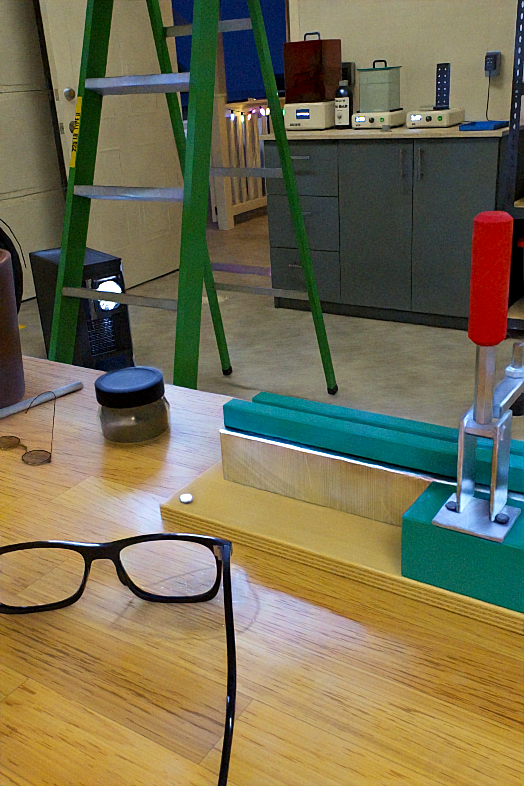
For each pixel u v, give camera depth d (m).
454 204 3.347
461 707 0.352
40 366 0.811
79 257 2.398
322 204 3.691
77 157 2.310
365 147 3.476
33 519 0.526
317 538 0.462
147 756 0.338
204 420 0.659
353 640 0.397
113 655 0.397
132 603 0.435
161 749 0.341
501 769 0.321
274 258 3.946
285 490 0.507
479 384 0.372
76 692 0.375
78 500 0.546
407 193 3.444
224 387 3.092
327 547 0.453
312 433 0.486
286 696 0.364
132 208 4.530
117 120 4.321
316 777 0.322
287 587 0.440
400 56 3.852
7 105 4.187
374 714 0.351
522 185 3.534
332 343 3.502
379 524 0.472
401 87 3.902
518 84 3.025
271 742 0.340
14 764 0.339
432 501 0.420
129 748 0.342
